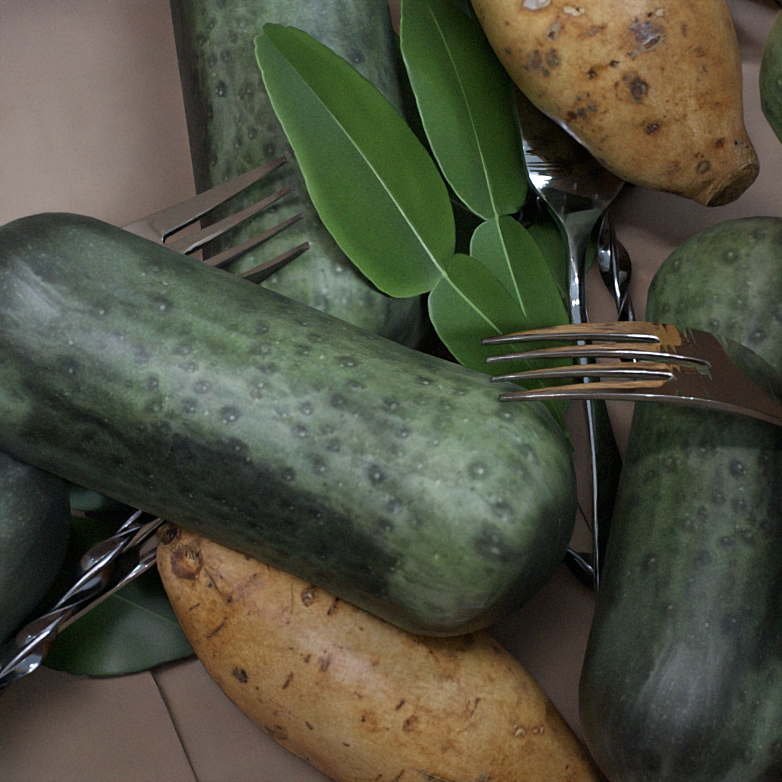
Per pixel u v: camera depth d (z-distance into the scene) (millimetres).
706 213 496
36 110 508
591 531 474
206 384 390
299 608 413
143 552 440
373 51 458
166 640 459
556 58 446
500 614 398
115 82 511
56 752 454
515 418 391
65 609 428
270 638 412
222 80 453
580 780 424
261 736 459
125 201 501
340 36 453
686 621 402
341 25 454
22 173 503
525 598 399
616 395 391
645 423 434
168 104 509
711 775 396
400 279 437
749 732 395
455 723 410
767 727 396
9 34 515
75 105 509
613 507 462
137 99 509
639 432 436
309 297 433
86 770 452
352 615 414
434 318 442
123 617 459
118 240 407
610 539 432
